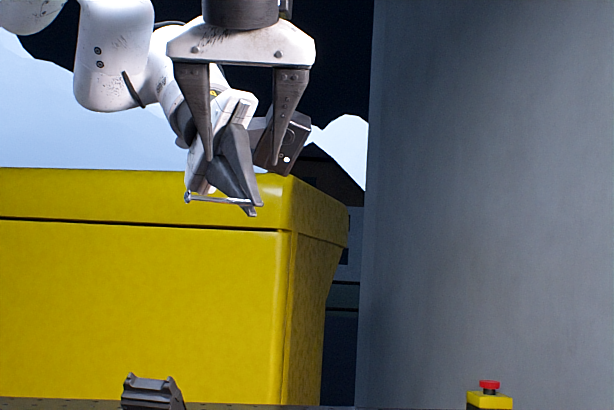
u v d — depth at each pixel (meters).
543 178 1.718
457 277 2.183
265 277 1.627
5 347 1.772
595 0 1.556
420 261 2.514
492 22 2.071
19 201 1.814
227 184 0.709
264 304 1.619
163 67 0.790
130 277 1.711
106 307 1.717
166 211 1.709
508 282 1.855
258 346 1.611
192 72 0.611
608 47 1.495
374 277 3.057
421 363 2.430
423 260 2.485
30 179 1.821
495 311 1.916
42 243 1.782
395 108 2.941
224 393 1.617
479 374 1.983
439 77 2.464
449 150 2.324
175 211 1.703
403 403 2.578
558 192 1.647
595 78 1.534
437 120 2.452
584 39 1.587
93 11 0.739
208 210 1.682
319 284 2.008
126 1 0.745
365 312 3.154
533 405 1.686
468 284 2.100
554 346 1.615
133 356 1.683
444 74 2.419
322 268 2.035
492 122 2.021
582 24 1.600
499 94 1.990
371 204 3.188
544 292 1.675
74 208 1.772
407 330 2.594
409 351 2.557
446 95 2.387
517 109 1.877
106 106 0.800
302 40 0.592
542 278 1.688
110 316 1.711
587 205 1.528
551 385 1.615
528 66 1.835
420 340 2.456
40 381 1.736
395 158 2.890
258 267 1.634
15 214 1.812
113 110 0.808
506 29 1.977
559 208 1.637
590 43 1.563
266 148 0.795
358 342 3.230
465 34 2.264
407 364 2.567
